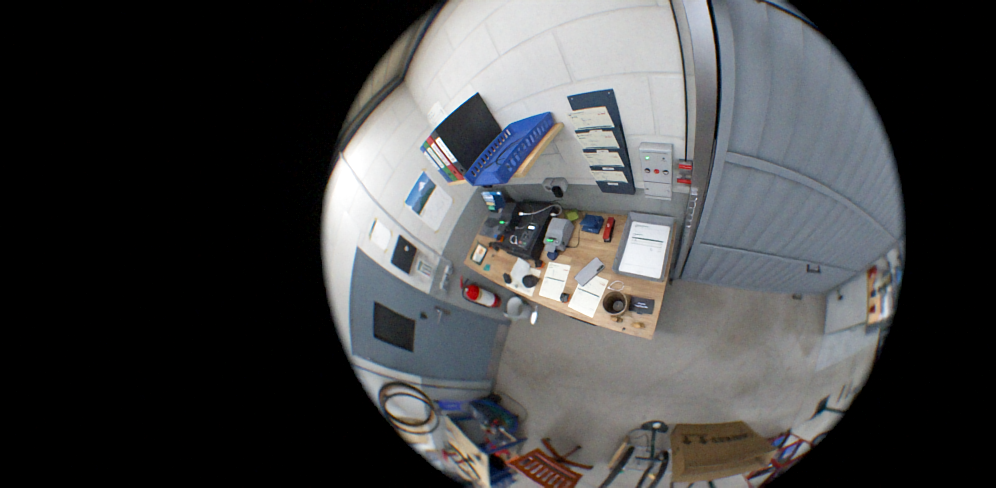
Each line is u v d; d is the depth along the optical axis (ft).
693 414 3.469
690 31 0.662
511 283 3.586
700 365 4.378
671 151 1.972
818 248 2.134
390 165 1.457
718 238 3.300
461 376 3.492
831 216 1.403
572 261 3.526
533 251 3.513
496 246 4.002
